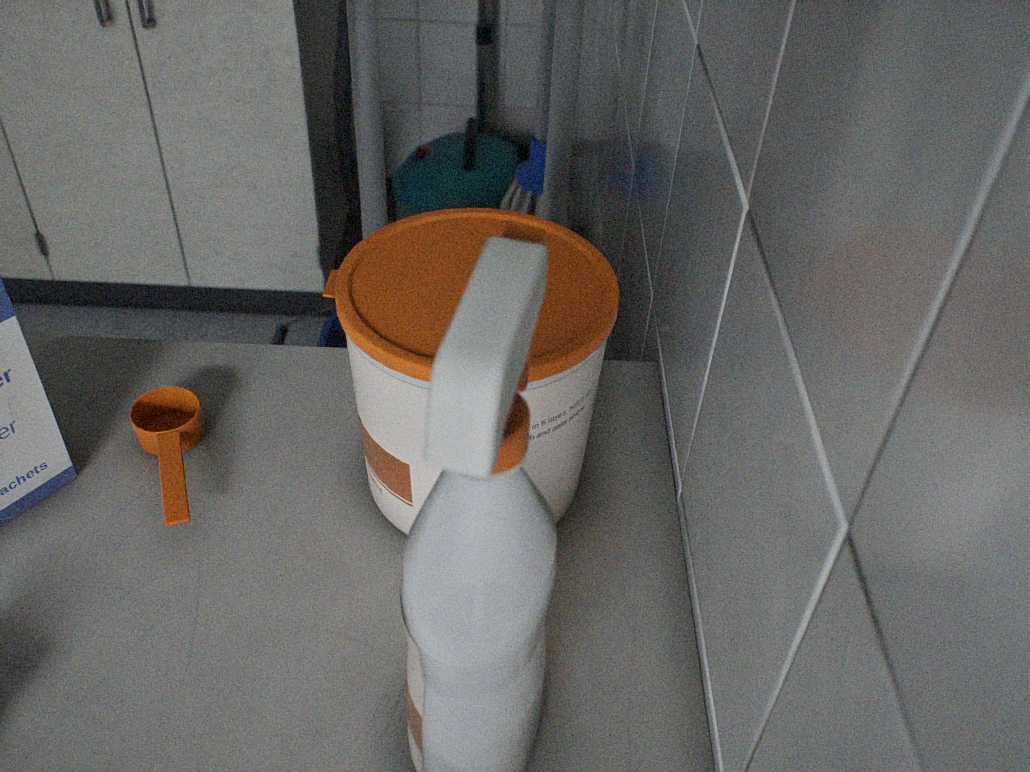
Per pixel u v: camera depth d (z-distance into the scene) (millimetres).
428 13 2197
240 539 573
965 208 242
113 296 2164
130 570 553
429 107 2350
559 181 894
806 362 364
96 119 1803
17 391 540
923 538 257
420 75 2296
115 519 580
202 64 1728
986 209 231
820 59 363
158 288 2147
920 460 261
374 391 508
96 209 1934
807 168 373
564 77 827
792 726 361
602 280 529
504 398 302
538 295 335
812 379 356
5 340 520
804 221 374
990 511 223
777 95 420
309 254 1995
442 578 357
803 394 368
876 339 297
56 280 2138
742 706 433
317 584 551
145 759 470
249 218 1940
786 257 396
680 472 605
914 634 260
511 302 315
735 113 499
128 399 659
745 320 459
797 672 358
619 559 574
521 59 2265
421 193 2014
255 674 506
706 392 538
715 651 489
